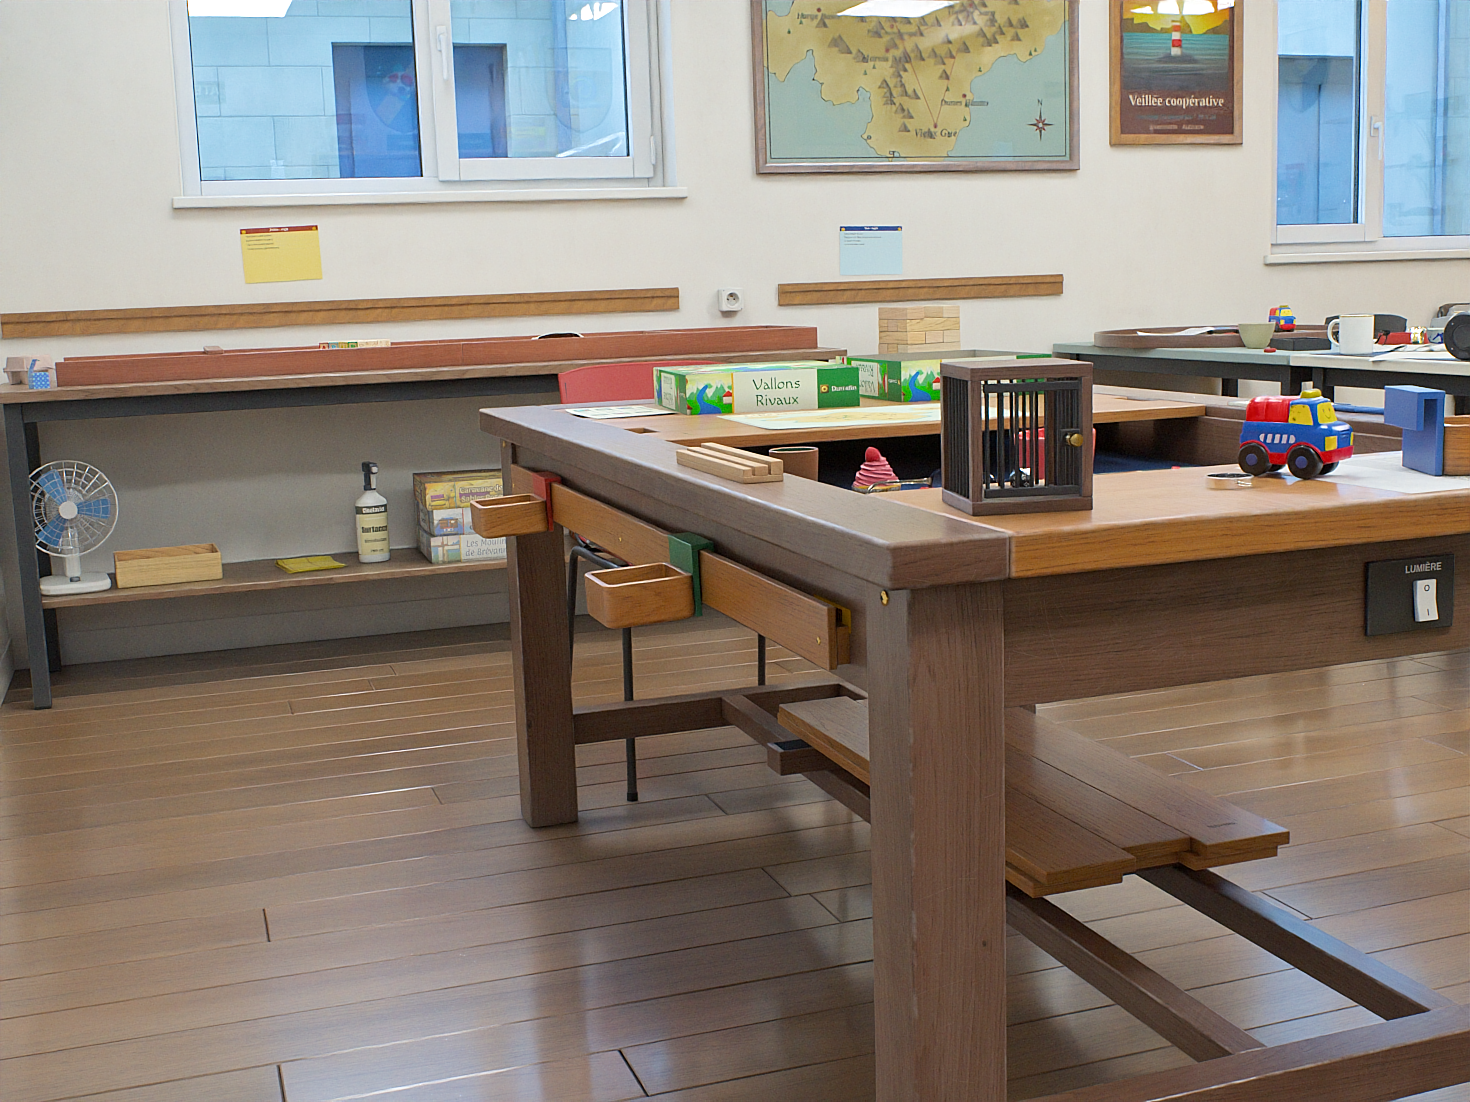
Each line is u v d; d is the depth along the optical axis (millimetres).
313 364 4222
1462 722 3495
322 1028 2224
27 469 3966
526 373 4282
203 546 4436
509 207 4765
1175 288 5512
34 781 3431
